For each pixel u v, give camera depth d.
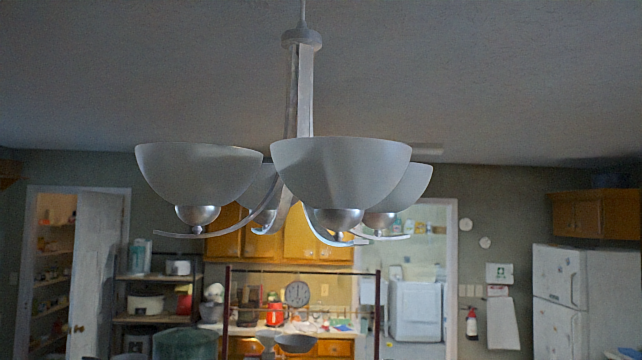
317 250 4.323
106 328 4.294
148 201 4.608
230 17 1.406
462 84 2.018
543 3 1.256
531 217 4.727
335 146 0.708
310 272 2.696
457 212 4.688
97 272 4.060
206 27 1.487
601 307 3.710
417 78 1.953
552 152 3.838
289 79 1.026
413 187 1.016
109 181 4.612
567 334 3.856
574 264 3.791
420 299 7.165
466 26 1.419
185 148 0.814
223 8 1.347
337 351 3.929
